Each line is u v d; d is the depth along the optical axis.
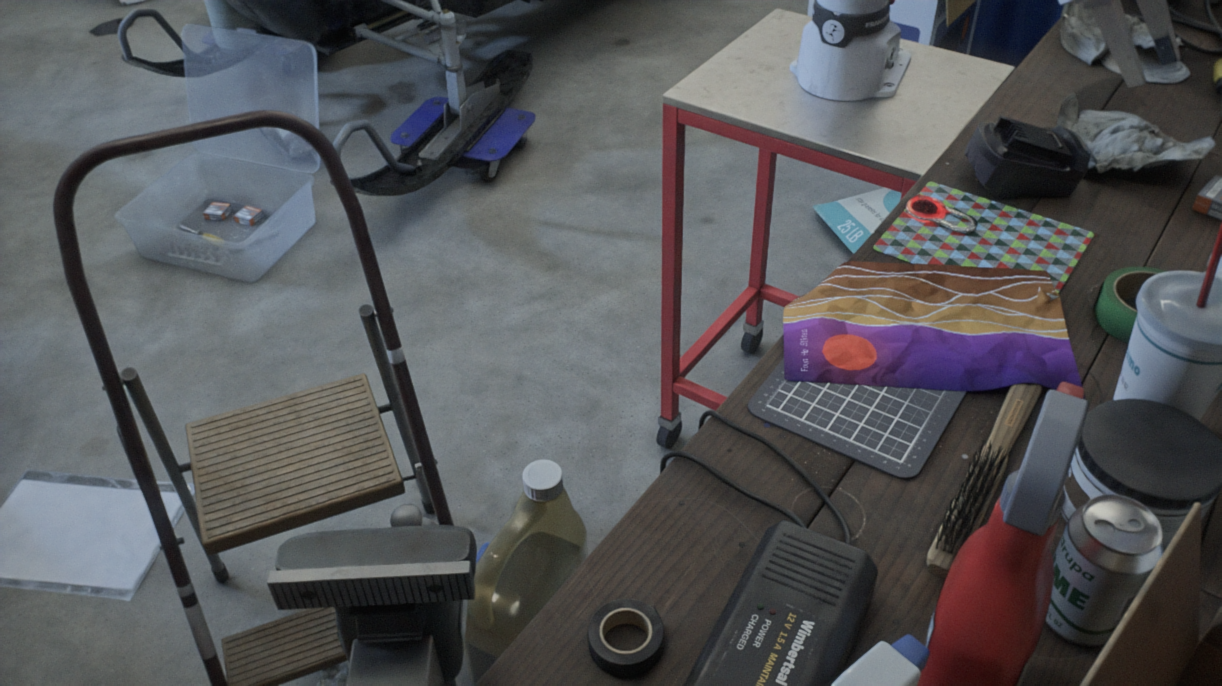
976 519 0.892
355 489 1.541
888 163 1.532
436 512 1.622
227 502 1.531
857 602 0.795
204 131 1.313
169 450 1.568
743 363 2.463
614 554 0.893
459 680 1.336
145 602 2.000
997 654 0.667
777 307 2.615
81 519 2.155
